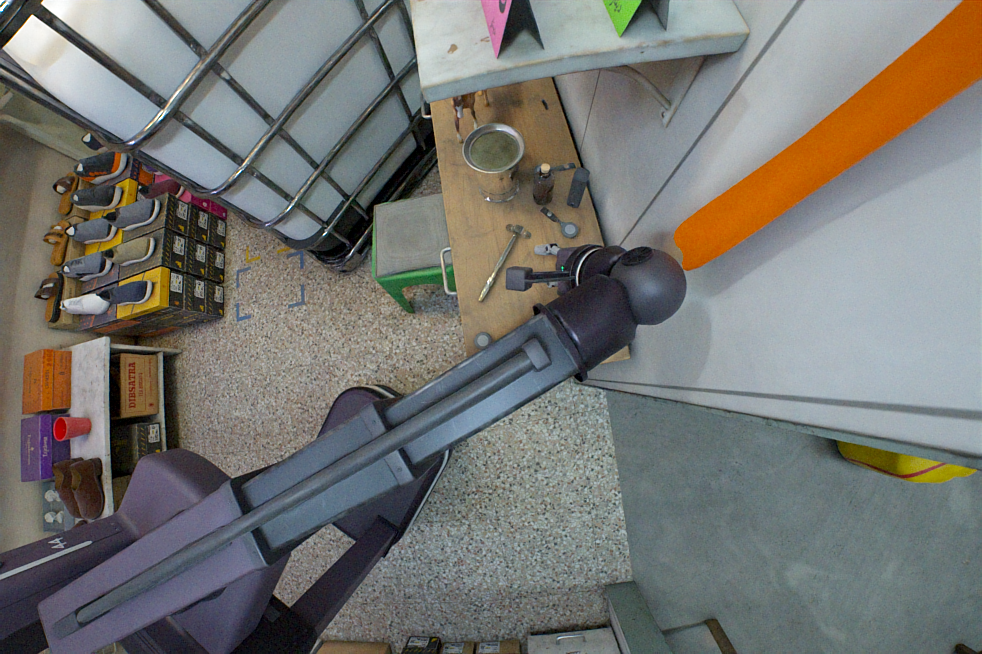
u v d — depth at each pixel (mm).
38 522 1063
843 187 142
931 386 117
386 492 249
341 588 680
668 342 404
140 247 1178
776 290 206
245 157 725
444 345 1359
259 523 223
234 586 405
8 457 1018
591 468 1219
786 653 1003
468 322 579
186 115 565
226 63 573
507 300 575
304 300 1479
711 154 242
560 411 1265
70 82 418
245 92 627
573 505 1208
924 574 963
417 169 1361
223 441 1450
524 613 1170
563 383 1277
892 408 135
